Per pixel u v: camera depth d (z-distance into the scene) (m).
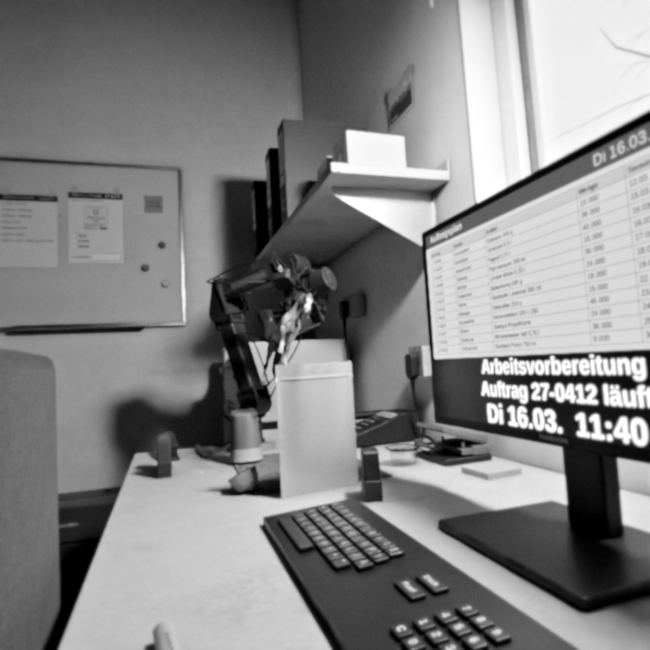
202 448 1.275
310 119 2.293
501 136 1.145
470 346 0.706
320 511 0.666
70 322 1.998
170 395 2.103
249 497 0.836
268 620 0.427
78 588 1.653
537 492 0.768
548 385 0.563
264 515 0.731
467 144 1.121
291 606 0.450
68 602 1.640
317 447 0.840
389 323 1.543
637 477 0.733
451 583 0.437
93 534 1.682
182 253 2.151
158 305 2.107
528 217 0.586
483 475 0.868
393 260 1.503
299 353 1.704
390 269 1.525
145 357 2.087
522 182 0.595
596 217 0.493
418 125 1.332
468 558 0.534
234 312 1.343
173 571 0.543
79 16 2.135
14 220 1.969
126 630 0.422
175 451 1.218
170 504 0.818
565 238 0.532
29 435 0.473
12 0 2.058
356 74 1.741
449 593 0.420
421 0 1.295
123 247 2.086
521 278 0.601
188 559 0.576
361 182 1.172
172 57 2.241
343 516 0.635
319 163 1.559
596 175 0.491
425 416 1.342
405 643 0.350
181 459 1.226
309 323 1.143
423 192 1.261
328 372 0.860
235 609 0.450
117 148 2.132
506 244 0.625
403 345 1.456
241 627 0.418
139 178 2.132
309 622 0.420
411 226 1.241
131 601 0.476
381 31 1.535
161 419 2.083
